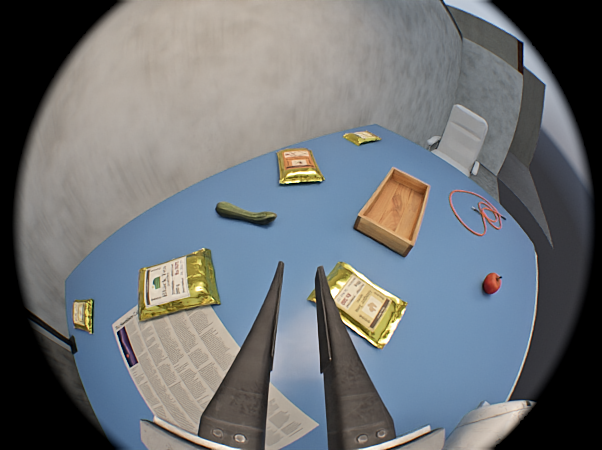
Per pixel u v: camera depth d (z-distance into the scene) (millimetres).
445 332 293
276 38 496
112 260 363
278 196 551
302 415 206
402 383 236
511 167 3959
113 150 368
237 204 525
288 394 234
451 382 208
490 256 420
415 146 895
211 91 516
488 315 294
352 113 1101
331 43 641
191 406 185
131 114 352
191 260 351
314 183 597
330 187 587
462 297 343
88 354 134
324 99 885
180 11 171
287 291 367
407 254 409
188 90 454
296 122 877
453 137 1501
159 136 486
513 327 237
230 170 641
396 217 498
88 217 376
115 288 311
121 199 485
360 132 862
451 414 143
